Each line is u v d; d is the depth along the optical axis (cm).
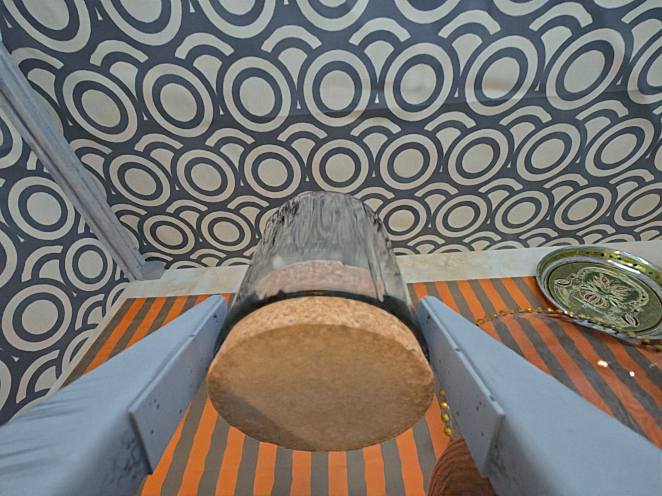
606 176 44.9
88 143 40.0
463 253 54.2
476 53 34.1
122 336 44.1
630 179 45.3
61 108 37.1
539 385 5.7
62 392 5.5
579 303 43.2
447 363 7.4
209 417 34.0
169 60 33.9
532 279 47.8
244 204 46.9
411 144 41.0
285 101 37.0
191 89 35.9
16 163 35.7
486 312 43.2
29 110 34.9
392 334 6.6
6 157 34.7
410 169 43.5
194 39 32.7
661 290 43.9
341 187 45.2
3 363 33.1
